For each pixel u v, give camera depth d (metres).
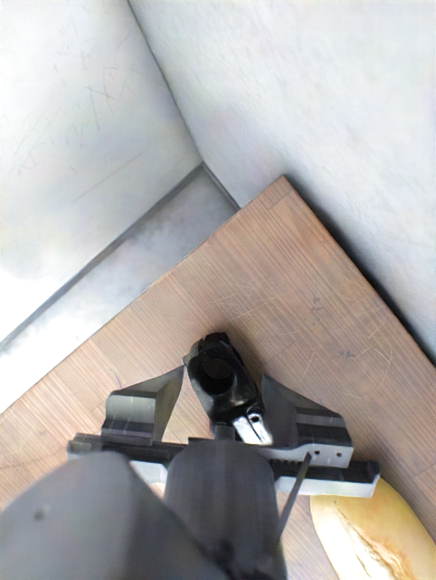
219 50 0.220
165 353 0.286
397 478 0.287
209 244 0.270
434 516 0.289
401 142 0.122
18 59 0.317
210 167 0.966
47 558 0.068
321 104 0.154
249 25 0.159
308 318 0.273
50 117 0.410
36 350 1.274
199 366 0.254
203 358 0.256
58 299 1.231
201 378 0.267
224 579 0.090
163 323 0.283
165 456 0.187
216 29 0.198
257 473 0.155
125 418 0.193
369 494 0.179
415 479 0.285
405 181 0.139
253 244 0.267
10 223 0.556
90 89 0.418
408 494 0.288
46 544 0.072
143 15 0.337
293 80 0.161
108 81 0.429
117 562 0.059
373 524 0.235
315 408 0.193
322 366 0.277
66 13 0.313
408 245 0.181
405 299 0.253
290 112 0.192
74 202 0.659
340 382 0.278
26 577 0.068
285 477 0.176
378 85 0.111
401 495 0.289
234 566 0.104
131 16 0.365
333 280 0.267
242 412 0.257
